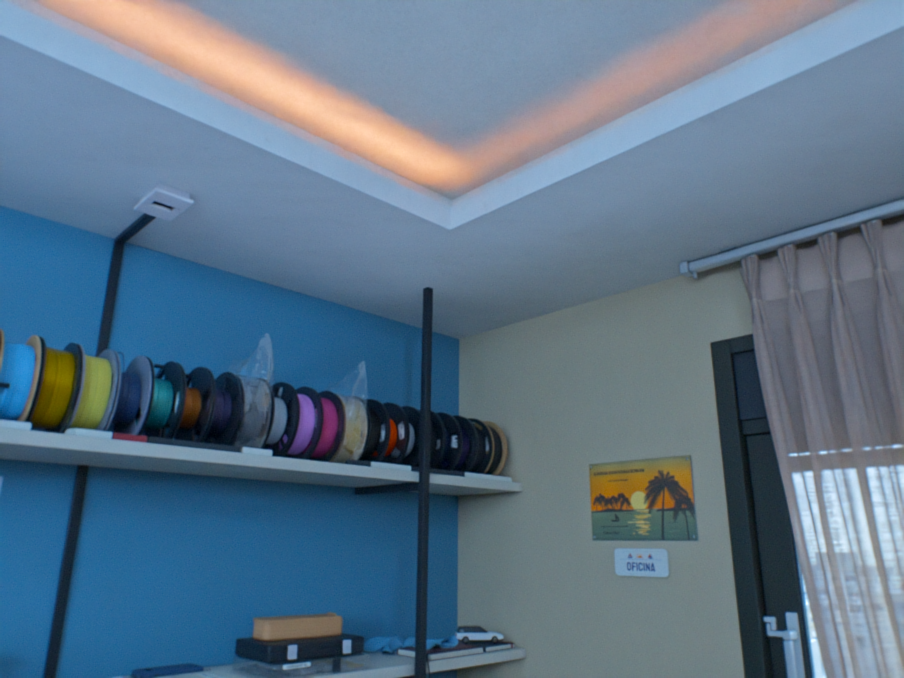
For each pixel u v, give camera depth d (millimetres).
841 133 1257
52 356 1358
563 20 1268
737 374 1746
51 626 1461
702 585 1696
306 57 1371
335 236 1698
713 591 1674
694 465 1775
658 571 1779
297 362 2022
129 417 1462
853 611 1375
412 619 2125
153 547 1640
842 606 1392
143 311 1737
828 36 1075
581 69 1397
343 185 1457
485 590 2191
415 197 1594
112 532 1585
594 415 2029
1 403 1269
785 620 1566
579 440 2049
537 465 2143
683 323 1881
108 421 1397
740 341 1742
